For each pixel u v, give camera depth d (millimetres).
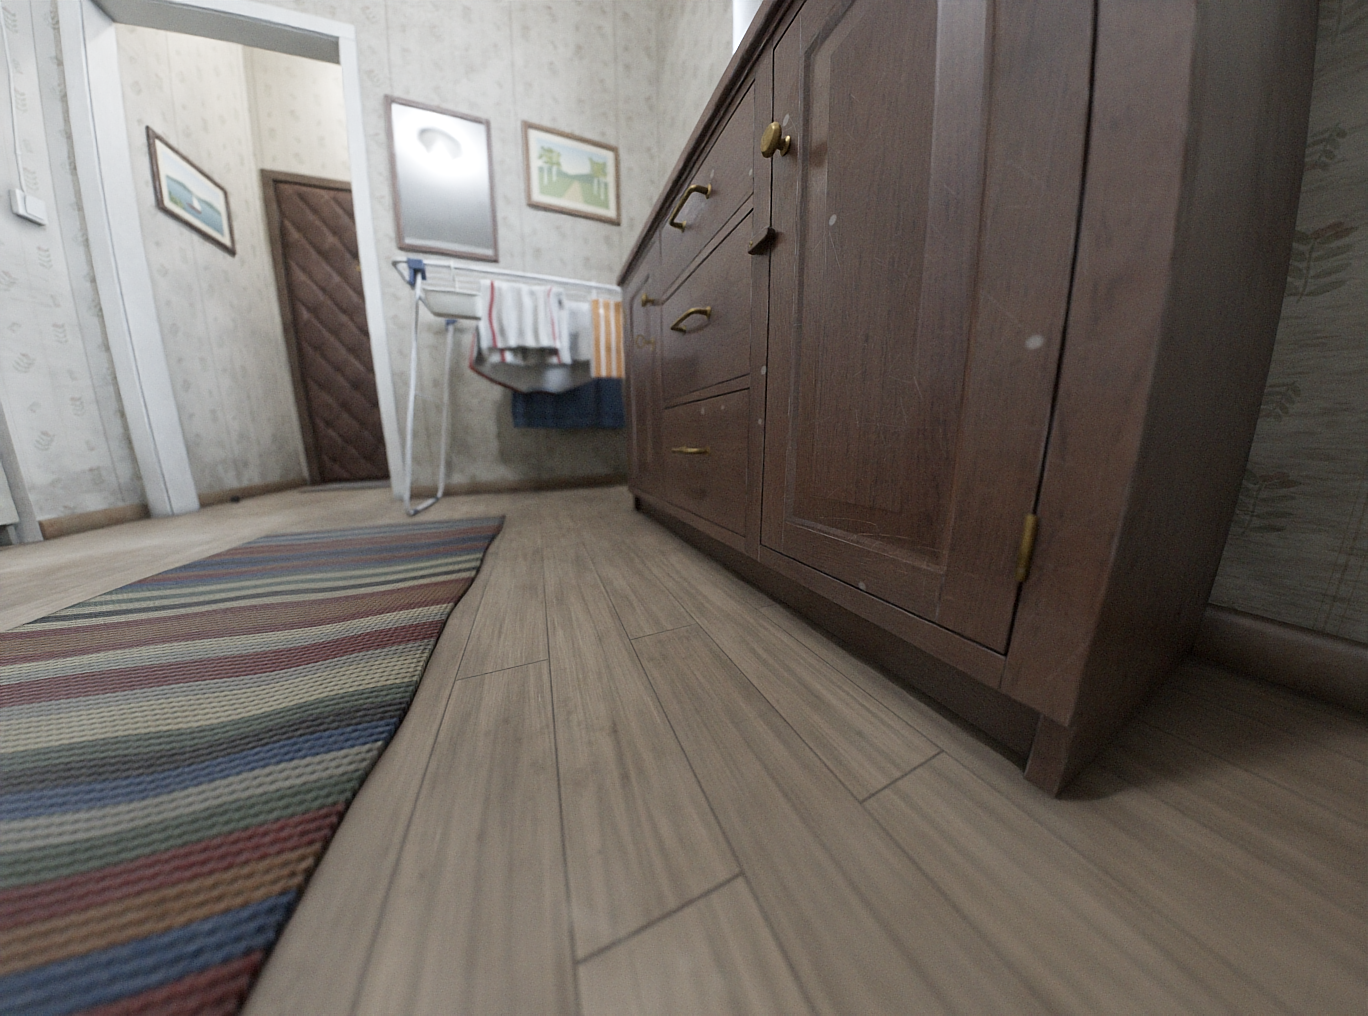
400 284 1497
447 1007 149
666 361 829
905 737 294
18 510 943
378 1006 148
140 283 1227
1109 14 164
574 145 1649
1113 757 262
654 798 249
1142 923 165
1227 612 358
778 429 468
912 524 310
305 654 413
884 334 316
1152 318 169
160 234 1362
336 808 231
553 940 173
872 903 185
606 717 325
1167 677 338
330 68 1952
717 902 189
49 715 303
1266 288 263
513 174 1584
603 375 1469
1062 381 206
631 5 1632
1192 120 148
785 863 207
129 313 1187
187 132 1475
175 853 198
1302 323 301
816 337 395
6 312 902
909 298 291
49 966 143
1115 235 177
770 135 387
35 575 682
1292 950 145
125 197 1165
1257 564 341
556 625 492
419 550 825
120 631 458
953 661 280
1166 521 228
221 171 1676
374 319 1474
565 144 1634
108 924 161
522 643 448
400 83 1365
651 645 441
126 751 270
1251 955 146
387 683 359
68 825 209
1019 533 234
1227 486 306
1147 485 196
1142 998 139
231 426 1711
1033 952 160
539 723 319
